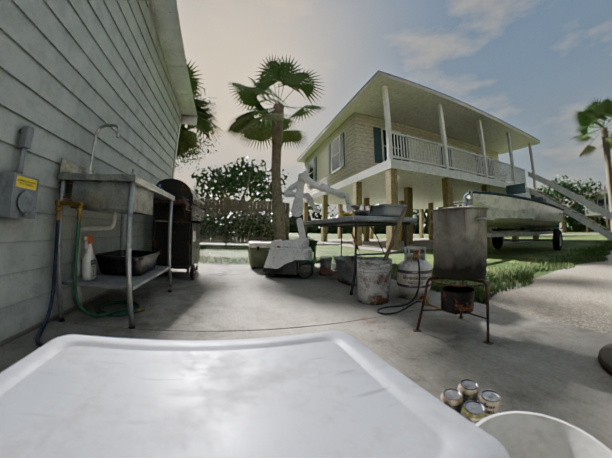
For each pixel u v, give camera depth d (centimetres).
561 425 23.6
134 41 164.4
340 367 33.7
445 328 124.2
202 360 33.2
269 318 150.5
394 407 23.3
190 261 255.4
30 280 80.0
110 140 159.2
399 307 172.0
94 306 127.5
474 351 92.3
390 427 20.0
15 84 62.9
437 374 79.2
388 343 112.5
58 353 24.9
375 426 20.4
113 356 28.8
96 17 105.3
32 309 78.8
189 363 31.7
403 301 187.2
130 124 191.2
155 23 194.7
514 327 109.4
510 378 66.2
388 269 184.9
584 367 58.3
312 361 35.7
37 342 67.3
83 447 12.5
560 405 45.5
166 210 249.3
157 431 17.1
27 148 72.8
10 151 66.9
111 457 12.6
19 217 68.5
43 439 11.6
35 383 17.6
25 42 61.6
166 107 290.1
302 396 26.3
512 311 134.5
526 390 57.2
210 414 21.3
